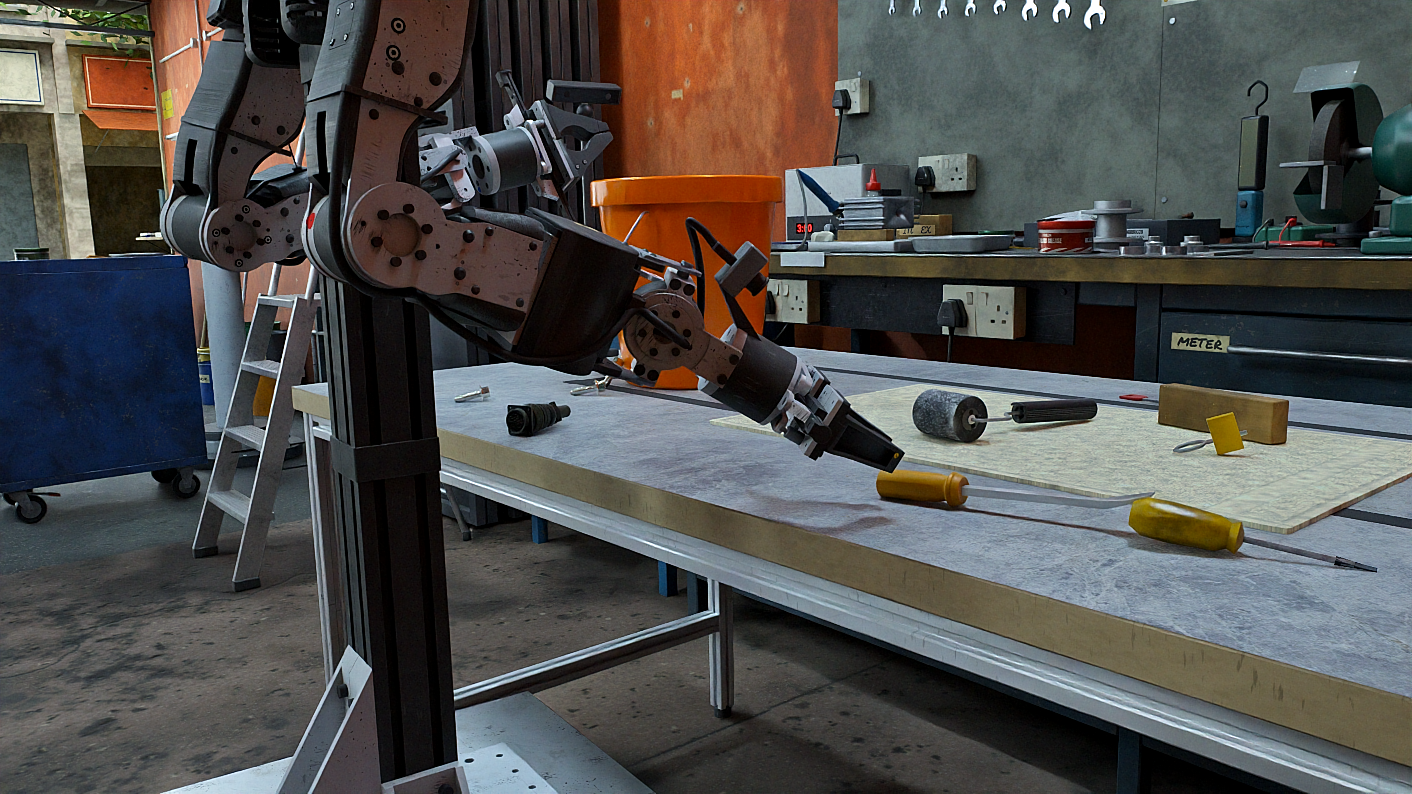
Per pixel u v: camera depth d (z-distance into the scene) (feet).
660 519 2.920
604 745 6.621
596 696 7.319
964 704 7.068
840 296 6.911
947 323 6.006
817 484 2.915
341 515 2.654
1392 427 3.504
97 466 12.410
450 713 2.702
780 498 2.775
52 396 12.048
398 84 1.933
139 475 14.548
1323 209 4.811
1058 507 2.625
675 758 6.438
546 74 11.488
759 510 2.662
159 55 27.034
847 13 9.169
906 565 2.263
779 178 4.668
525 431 3.687
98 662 8.113
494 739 3.402
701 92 10.990
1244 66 6.711
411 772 2.662
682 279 2.421
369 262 1.915
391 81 1.925
